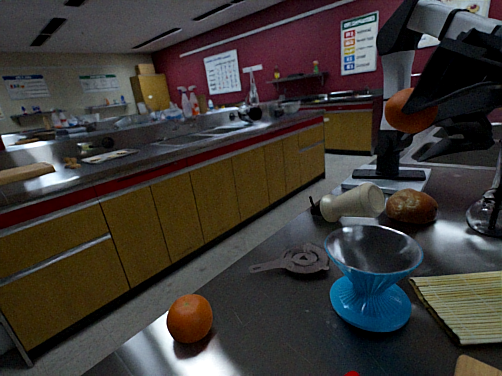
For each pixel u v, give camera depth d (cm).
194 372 32.1
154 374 32.5
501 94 31.5
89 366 136.0
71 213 142.0
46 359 143.0
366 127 414.3
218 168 214.0
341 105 428.5
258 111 259.5
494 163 108.7
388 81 70.6
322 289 42.4
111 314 168.7
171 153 178.3
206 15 525.5
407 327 34.3
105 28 521.7
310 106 467.2
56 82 673.6
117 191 159.6
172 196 186.4
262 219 267.2
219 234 226.1
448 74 29.5
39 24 452.1
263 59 568.1
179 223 194.2
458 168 84.6
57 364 139.3
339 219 63.1
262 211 274.2
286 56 530.1
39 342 140.0
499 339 30.4
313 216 66.1
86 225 148.3
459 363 25.4
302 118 289.7
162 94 823.8
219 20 569.9
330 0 442.5
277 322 37.5
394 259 36.0
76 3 387.9
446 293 37.7
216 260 210.2
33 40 538.7
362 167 92.1
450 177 78.6
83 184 145.6
